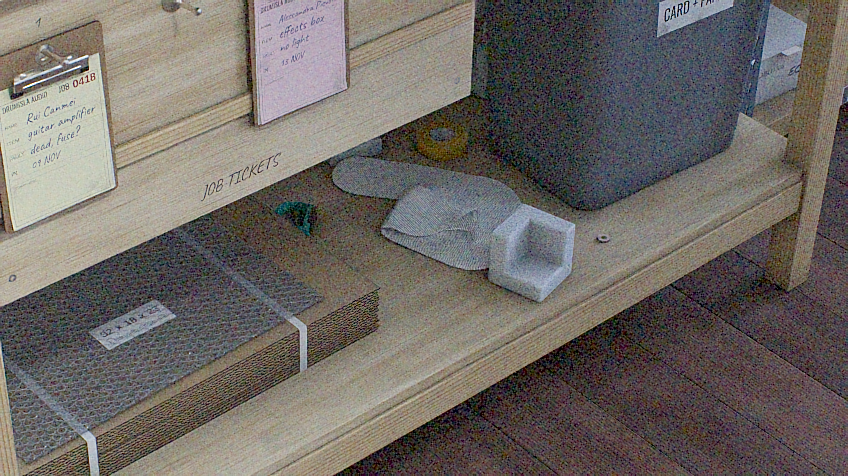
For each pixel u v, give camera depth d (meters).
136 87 1.609
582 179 2.346
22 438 1.925
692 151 2.446
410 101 1.861
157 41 1.600
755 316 2.539
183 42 1.621
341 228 2.337
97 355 2.033
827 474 2.295
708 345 2.487
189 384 1.999
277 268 2.166
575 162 2.336
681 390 2.412
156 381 2.002
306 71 1.725
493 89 2.418
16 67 1.504
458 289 2.245
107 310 2.096
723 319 2.533
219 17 1.635
